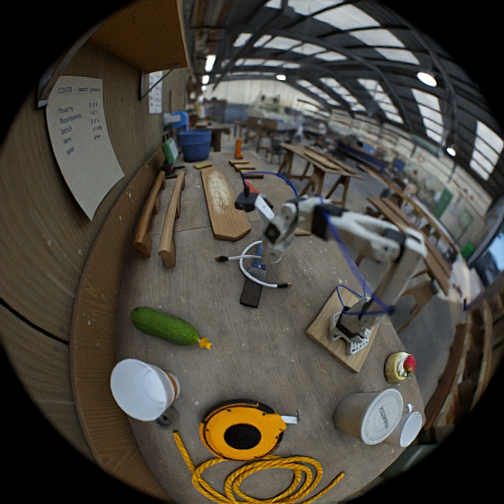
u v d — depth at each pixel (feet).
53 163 0.234
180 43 0.430
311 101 40.808
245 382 0.656
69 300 0.375
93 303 0.535
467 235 9.430
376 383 0.592
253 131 14.369
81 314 0.405
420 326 3.295
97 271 0.646
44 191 0.218
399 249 0.378
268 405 0.562
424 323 3.354
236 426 0.384
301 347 0.832
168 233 1.079
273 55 13.649
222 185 1.988
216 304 0.978
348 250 5.716
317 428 0.426
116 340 0.632
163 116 2.306
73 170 0.401
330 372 0.706
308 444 0.341
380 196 11.427
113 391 0.265
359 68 10.874
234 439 0.325
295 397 0.599
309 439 0.370
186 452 0.237
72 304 0.390
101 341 0.484
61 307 0.300
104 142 0.658
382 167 16.631
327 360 0.767
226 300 1.009
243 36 6.933
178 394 0.523
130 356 0.600
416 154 21.943
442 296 4.286
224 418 0.410
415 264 0.319
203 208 1.682
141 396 0.390
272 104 28.201
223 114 37.766
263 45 9.338
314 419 0.479
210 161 2.849
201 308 0.941
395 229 0.443
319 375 0.697
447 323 3.061
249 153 3.556
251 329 0.893
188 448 0.271
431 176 19.524
